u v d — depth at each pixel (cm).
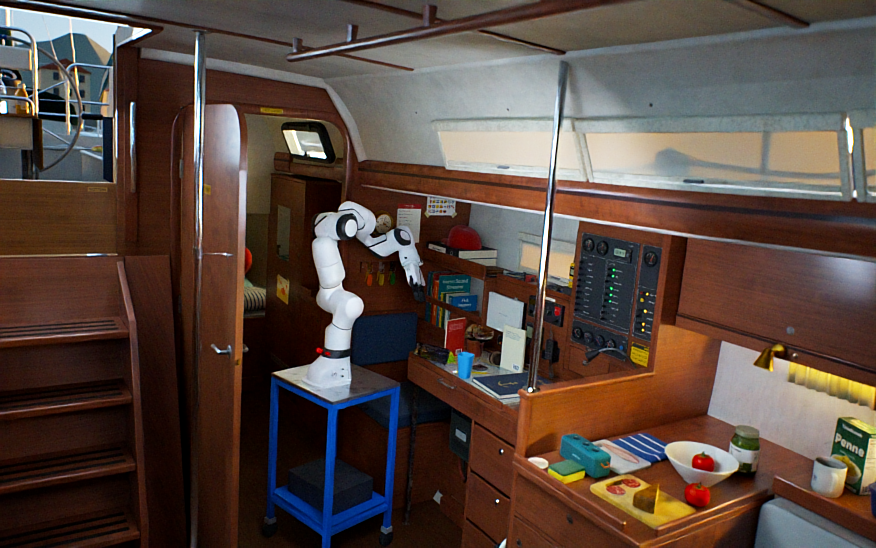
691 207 182.2
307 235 416.4
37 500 267.1
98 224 292.7
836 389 219.7
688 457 213.2
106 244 295.9
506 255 367.3
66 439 275.0
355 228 281.0
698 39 154.9
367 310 369.2
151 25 221.1
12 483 246.3
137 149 291.7
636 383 236.5
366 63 260.1
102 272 290.1
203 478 285.0
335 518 289.7
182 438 314.8
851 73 137.0
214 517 272.4
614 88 189.7
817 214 153.6
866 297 188.7
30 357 272.0
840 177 148.2
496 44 192.3
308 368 292.1
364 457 353.3
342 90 325.2
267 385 478.1
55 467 259.9
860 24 126.1
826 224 152.0
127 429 283.5
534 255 345.7
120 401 267.7
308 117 330.4
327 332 291.8
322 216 284.4
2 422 264.2
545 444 217.1
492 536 268.7
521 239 351.0
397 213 368.4
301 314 421.6
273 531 312.0
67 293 282.0
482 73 229.2
